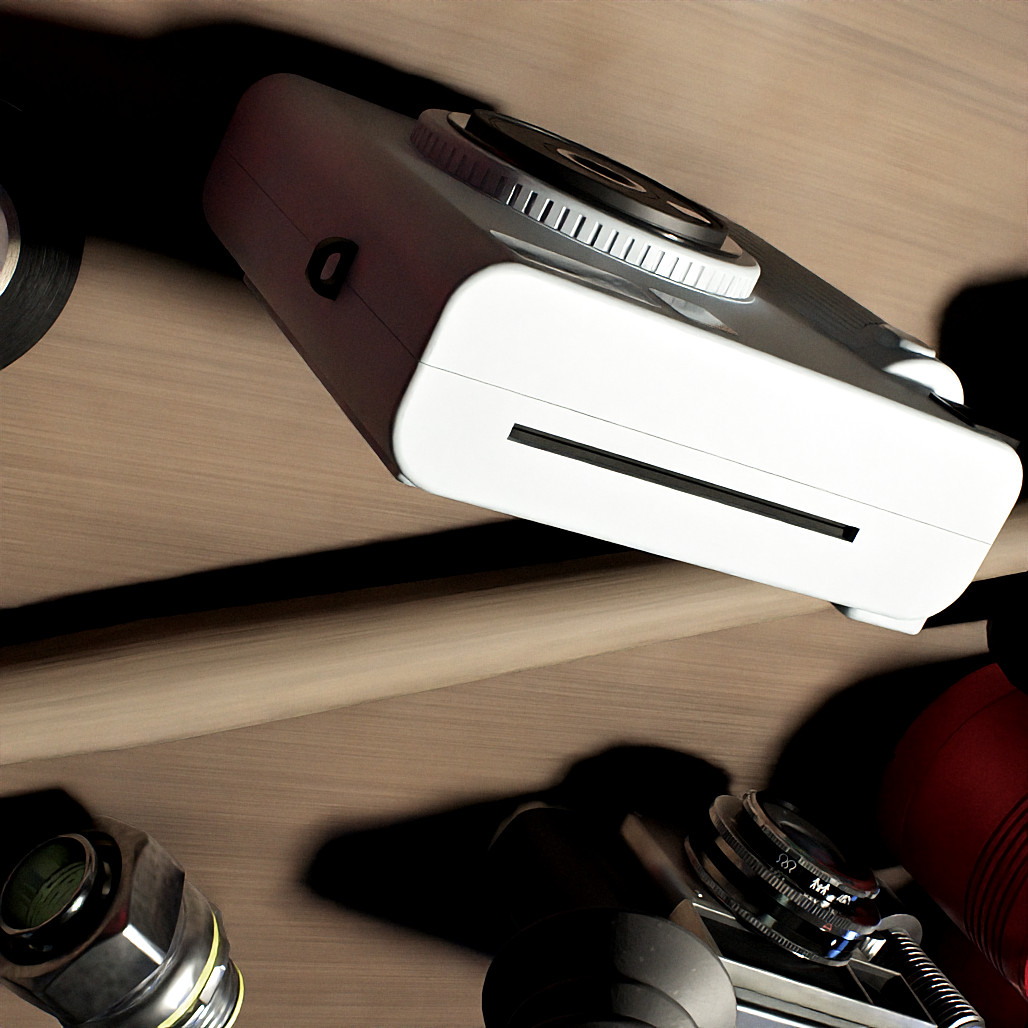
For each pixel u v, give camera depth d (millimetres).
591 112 391
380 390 273
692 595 423
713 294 325
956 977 569
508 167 313
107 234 360
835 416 302
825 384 298
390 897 476
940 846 500
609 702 474
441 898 483
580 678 466
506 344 270
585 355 276
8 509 379
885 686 514
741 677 489
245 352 385
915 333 456
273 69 357
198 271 372
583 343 275
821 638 494
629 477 290
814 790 522
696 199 412
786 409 297
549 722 469
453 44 370
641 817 476
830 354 323
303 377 393
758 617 434
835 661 500
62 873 416
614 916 168
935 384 343
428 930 487
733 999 171
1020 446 491
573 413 280
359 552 421
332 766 447
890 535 320
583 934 167
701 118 402
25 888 411
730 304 324
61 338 366
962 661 522
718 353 286
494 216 296
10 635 394
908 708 522
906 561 324
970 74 425
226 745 431
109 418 379
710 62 396
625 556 426
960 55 422
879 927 533
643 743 486
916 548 324
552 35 378
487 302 265
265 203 330
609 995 162
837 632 495
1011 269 459
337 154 312
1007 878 474
